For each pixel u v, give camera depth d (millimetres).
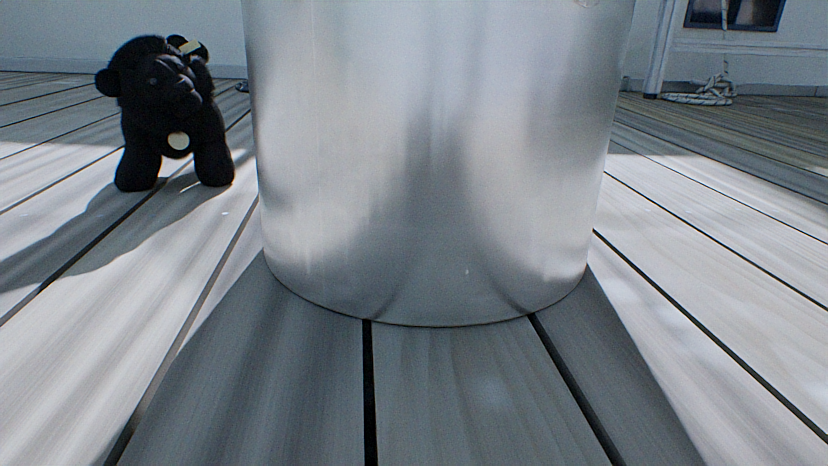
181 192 706
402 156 360
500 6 324
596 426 333
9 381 338
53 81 1645
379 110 350
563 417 331
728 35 2449
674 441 314
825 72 2592
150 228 585
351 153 368
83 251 528
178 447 292
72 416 312
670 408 342
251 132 1083
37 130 1008
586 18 354
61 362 359
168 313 423
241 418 316
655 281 516
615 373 374
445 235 383
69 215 608
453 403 338
